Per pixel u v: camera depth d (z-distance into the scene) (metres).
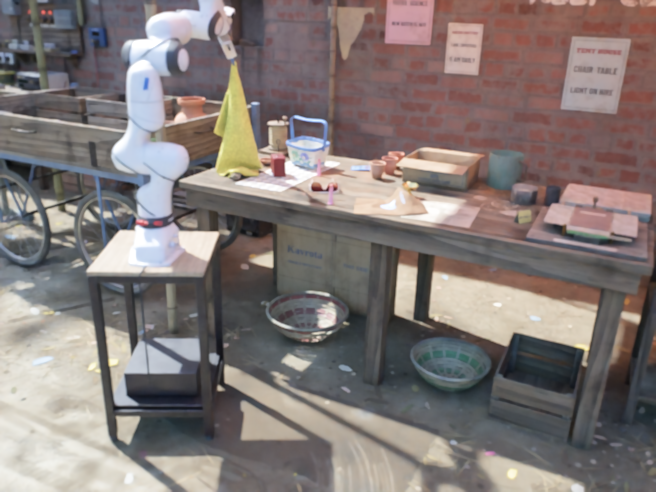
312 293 3.132
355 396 2.526
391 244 2.310
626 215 2.218
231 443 2.226
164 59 1.926
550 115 3.564
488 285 3.591
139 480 2.048
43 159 3.081
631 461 2.208
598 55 3.350
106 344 2.088
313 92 4.196
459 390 2.560
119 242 2.208
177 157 1.973
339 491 2.026
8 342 2.838
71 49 4.988
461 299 3.406
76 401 2.440
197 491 2.009
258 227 4.161
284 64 4.222
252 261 3.819
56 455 2.144
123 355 2.764
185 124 3.066
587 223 2.112
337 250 3.122
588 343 2.992
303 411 2.415
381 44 3.874
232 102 2.666
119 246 2.172
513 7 3.465
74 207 4.699
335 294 3.216
